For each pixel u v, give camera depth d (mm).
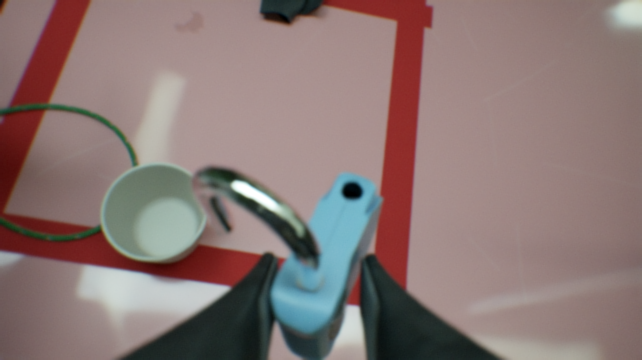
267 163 450
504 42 545
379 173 463
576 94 533
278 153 456
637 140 522
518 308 434
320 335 108
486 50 537
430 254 441
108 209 359
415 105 497
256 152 453
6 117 430
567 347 428
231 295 97
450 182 471
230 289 100
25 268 387
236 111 465
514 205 472
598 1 590
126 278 396
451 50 530
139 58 471
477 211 463
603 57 558
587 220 477
